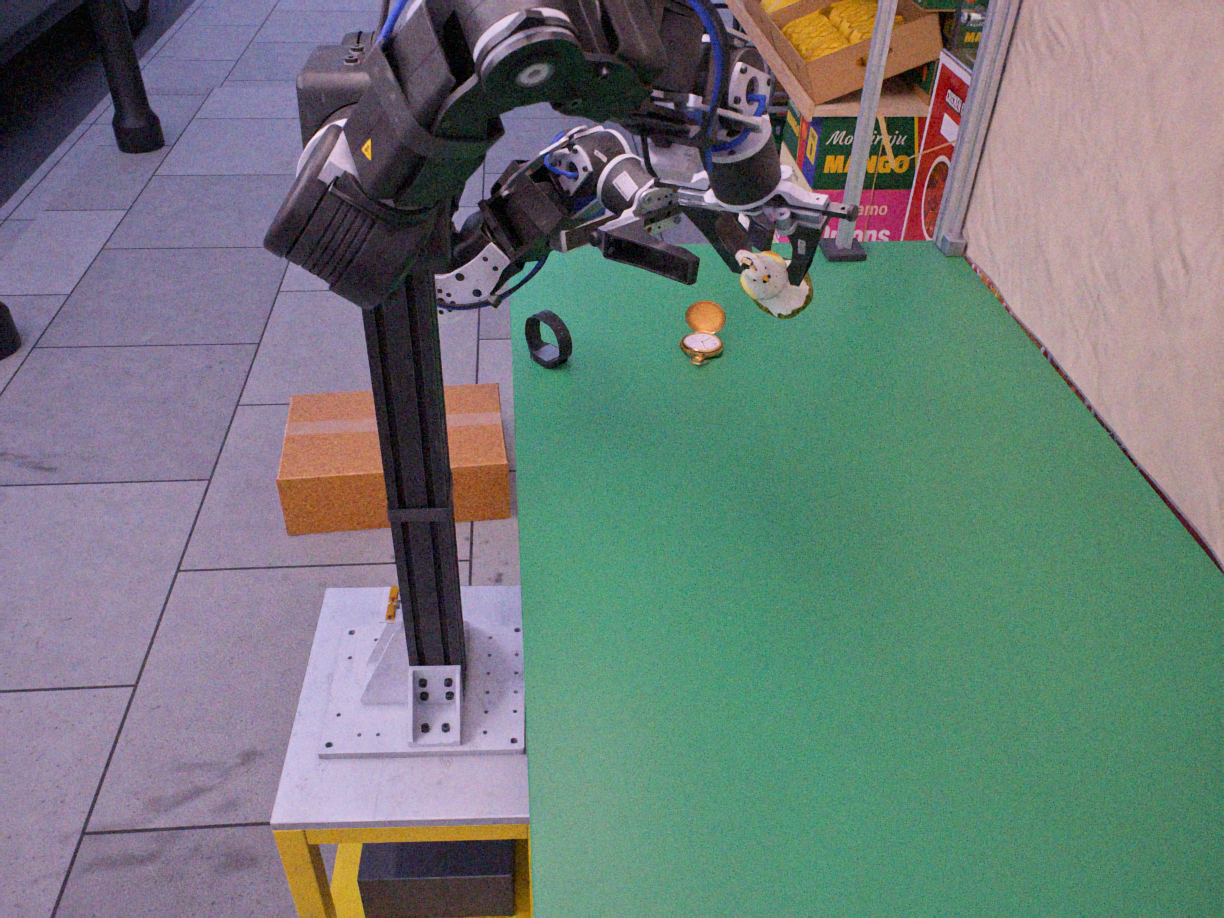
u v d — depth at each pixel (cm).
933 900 73.8
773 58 260.1
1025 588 99.8
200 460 238.6
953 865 76.1
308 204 66.9
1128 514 109.2
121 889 154.6
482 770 118.0
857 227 250.9
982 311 144.1
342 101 78.0
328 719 121.9
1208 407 104.5
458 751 119.0
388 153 62.1
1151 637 95.0
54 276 308.0
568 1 58.1
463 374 270.8
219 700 183.4
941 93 217.2
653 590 98.2
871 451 117.0
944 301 146.1
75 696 183.3
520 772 117.9
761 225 92.3
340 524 218.8
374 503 216.7
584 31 57.5
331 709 123.1
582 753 83.1
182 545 215.4
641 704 87.3
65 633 195.1
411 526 106.8
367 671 127.2
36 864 157.5
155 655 191.3
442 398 103.1
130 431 246.9
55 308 292.8
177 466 236.6
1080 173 126.0
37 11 431.4
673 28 64.0
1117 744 85.2
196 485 231.3
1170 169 109.3
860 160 148.3
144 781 169.7
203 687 185.6
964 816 79.4
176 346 278.2
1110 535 106.4
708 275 150.6
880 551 103.5
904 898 73.9
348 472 211.4
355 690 125.5
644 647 92.4
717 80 63.0
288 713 181.5
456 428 224.3
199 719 180.0
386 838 115.1
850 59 226.3
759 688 89.0
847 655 92.3
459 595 120.2
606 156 98.3
